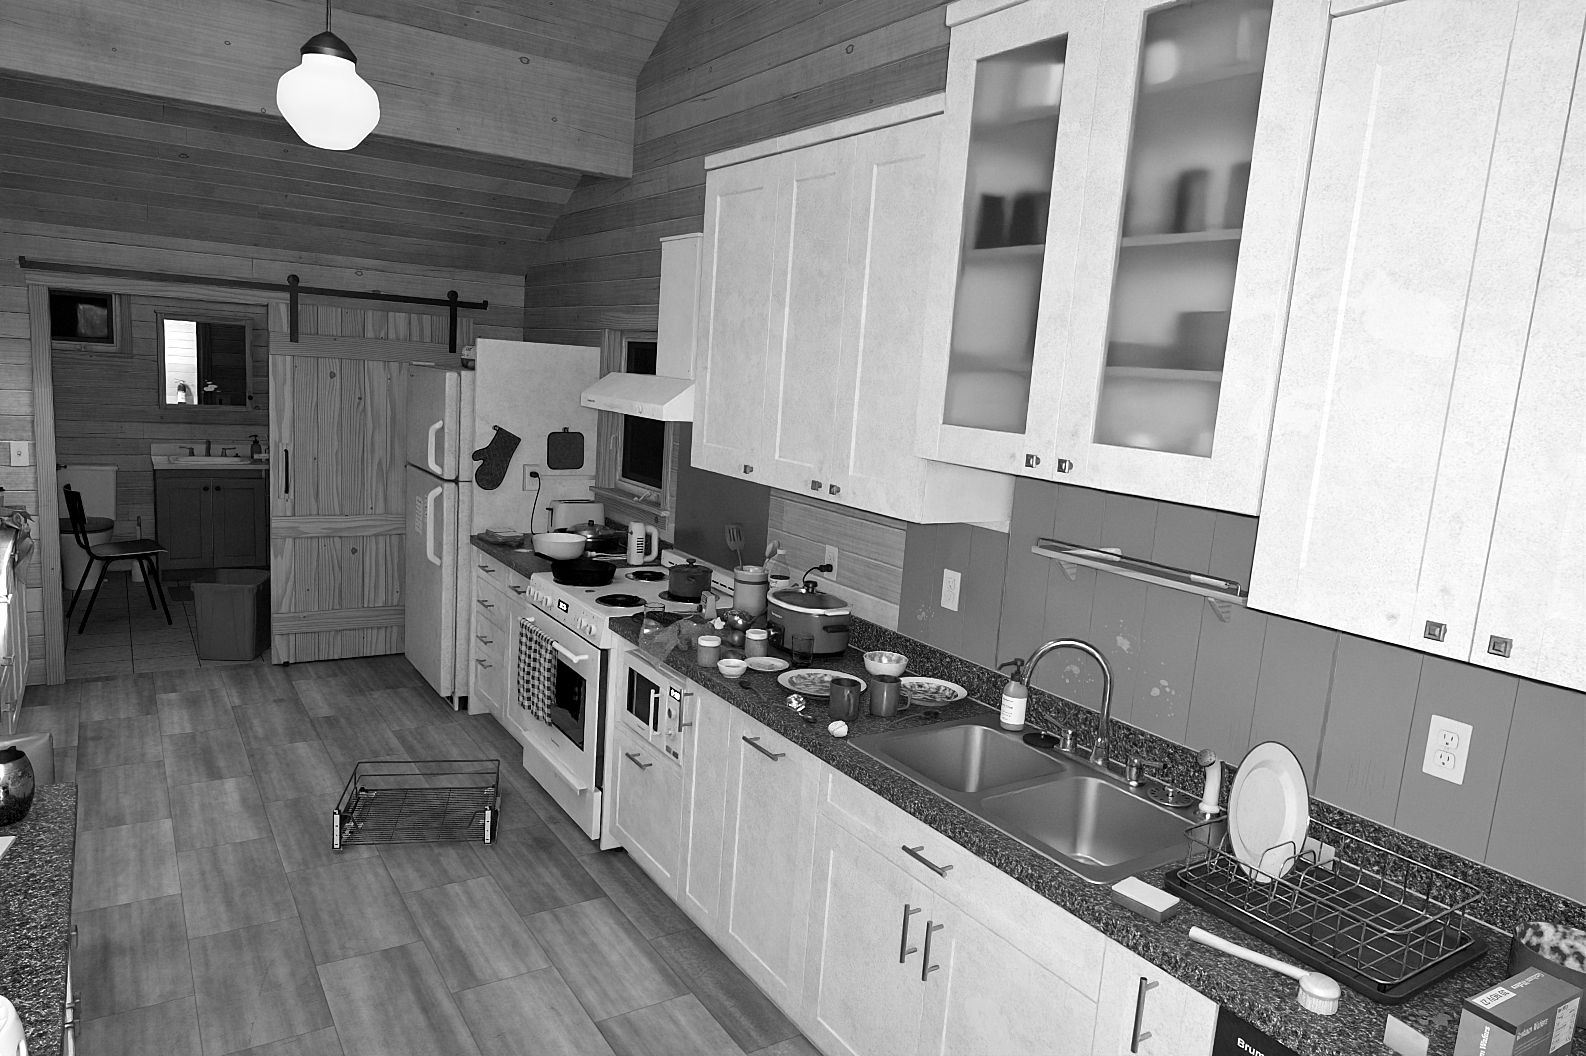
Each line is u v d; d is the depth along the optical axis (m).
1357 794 2.052
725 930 3.020
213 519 7.329
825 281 2.943
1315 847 2.051
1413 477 1.629
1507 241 1.505
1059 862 1.970
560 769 3.868
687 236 3.821
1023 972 2.019
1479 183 1.539
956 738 2.700
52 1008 1.356
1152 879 1.934
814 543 3.629
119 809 3.855
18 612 4.563
